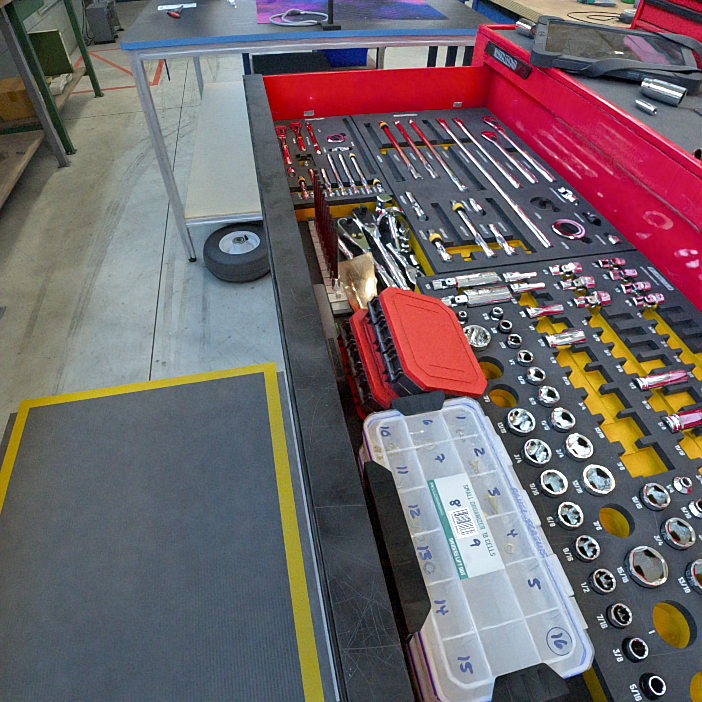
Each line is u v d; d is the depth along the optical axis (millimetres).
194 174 2087
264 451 1382
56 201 2365
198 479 1317
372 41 1480
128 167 2617
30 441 1386
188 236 1911
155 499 1273
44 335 1705
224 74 3752
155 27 1466
